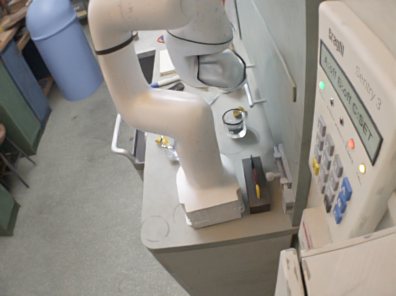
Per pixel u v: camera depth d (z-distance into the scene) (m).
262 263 0.789
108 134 2.354
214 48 0.519
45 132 2.561
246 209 0.663
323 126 0.278
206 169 0.575
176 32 0.509
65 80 2.570
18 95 2.182
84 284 1.574
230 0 1.251
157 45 1.202
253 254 0.731
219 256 0.724
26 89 2.306
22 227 1.914
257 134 0.795
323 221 0.405
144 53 1.298
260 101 0.766
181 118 0.488
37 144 2.445
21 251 1.781
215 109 0.886
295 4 0.319
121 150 1.071
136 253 1.662
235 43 1.101
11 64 2.094
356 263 0.129
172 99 0.499
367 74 0.167
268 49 0.580
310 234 0.398
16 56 2.167
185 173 0.605
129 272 1.590
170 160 0.795
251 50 0.877
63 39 2.299
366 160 0.193
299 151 0.439
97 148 2.277
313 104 0.364
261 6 0.541
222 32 0.497
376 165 0.177
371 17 0.185
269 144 0.766
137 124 0.533
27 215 1.979
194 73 0.595
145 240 0.658
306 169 0.464
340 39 0.197
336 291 0.123
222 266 0.782
